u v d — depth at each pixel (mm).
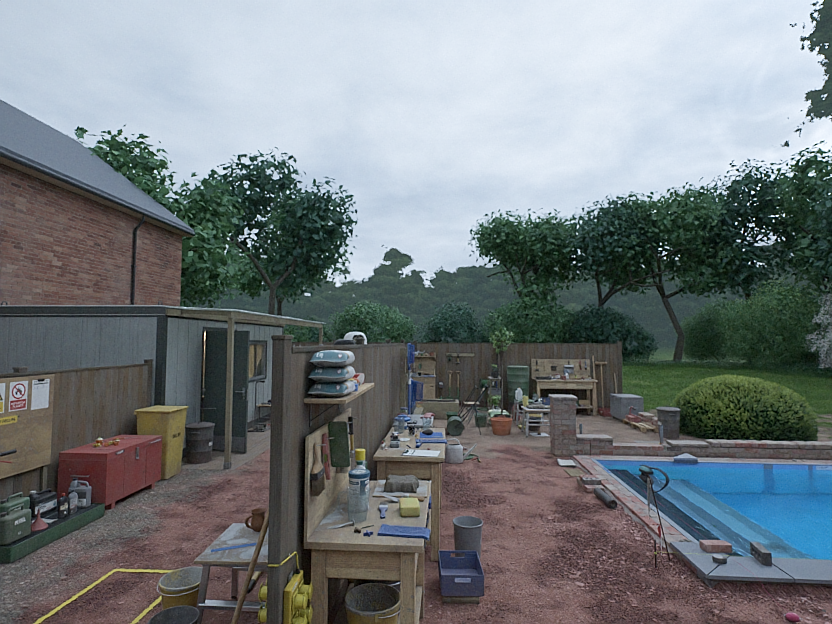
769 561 3743
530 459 7581
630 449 7752
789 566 3741
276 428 2133
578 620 3198
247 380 7924
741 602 3428
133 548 4275
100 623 3138
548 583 3689
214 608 2903
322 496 2636
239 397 7941
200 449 7212
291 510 2262
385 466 4129
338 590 3243
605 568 3928
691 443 7699
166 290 13874
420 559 3230
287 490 2195
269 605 2090
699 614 3276
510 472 6815
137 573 3816
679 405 9899
